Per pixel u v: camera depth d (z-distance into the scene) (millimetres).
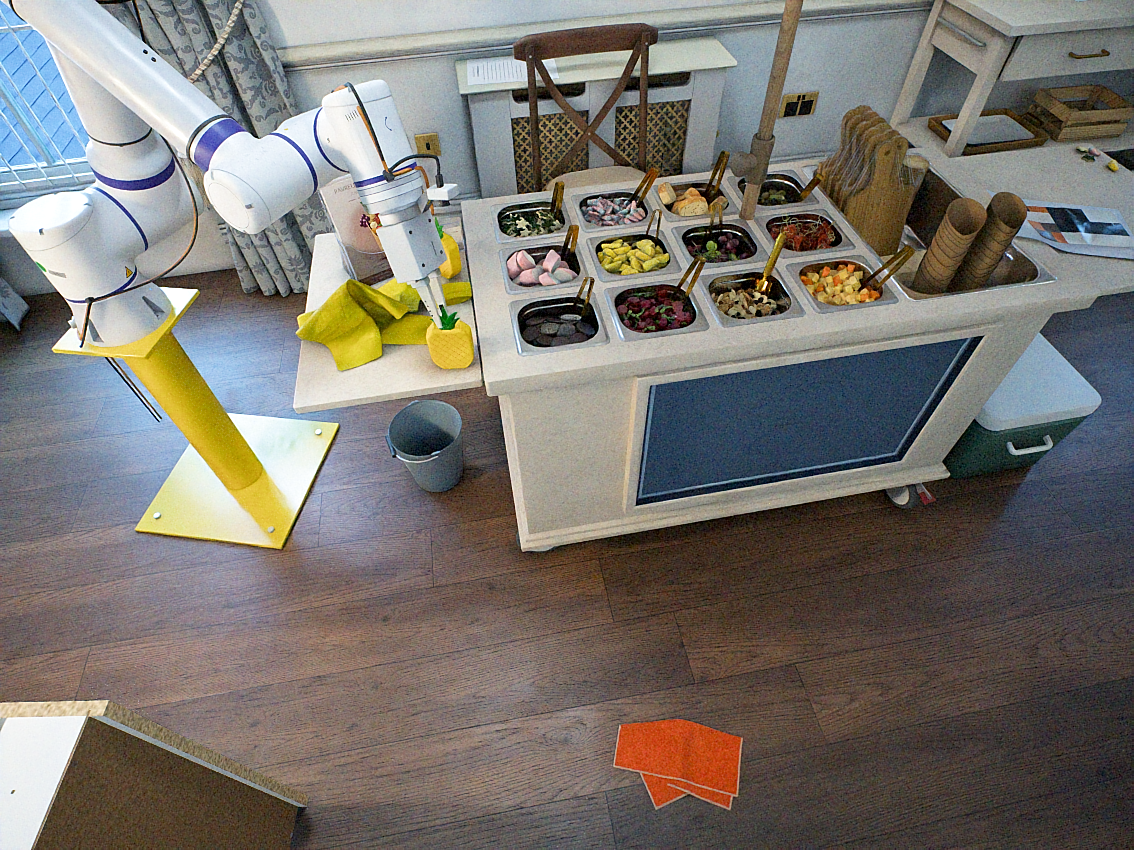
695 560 1747
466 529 1830
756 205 1382
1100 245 1333
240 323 2442
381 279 1317
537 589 1705
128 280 1363
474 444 2029
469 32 2056
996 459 1830
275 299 2530
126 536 1845
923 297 1212
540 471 1392
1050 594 1653
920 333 1230
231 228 2269
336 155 924
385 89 886
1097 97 2446
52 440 2090
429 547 1796
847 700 1501
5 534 1860
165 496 1917
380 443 2042
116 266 1328
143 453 2043
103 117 1177
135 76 848
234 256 2379
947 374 1367
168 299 1485
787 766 1415
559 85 2053
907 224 1617
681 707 1502
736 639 1603
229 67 1911
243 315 2473
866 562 1728
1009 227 1209
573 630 1630
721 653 1581
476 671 1570
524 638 1620
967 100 2124
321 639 1633
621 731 1465
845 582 1692
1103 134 2376
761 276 1280
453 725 1491
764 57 2296
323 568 1762
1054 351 1807
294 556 1789
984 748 1425
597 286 1262
